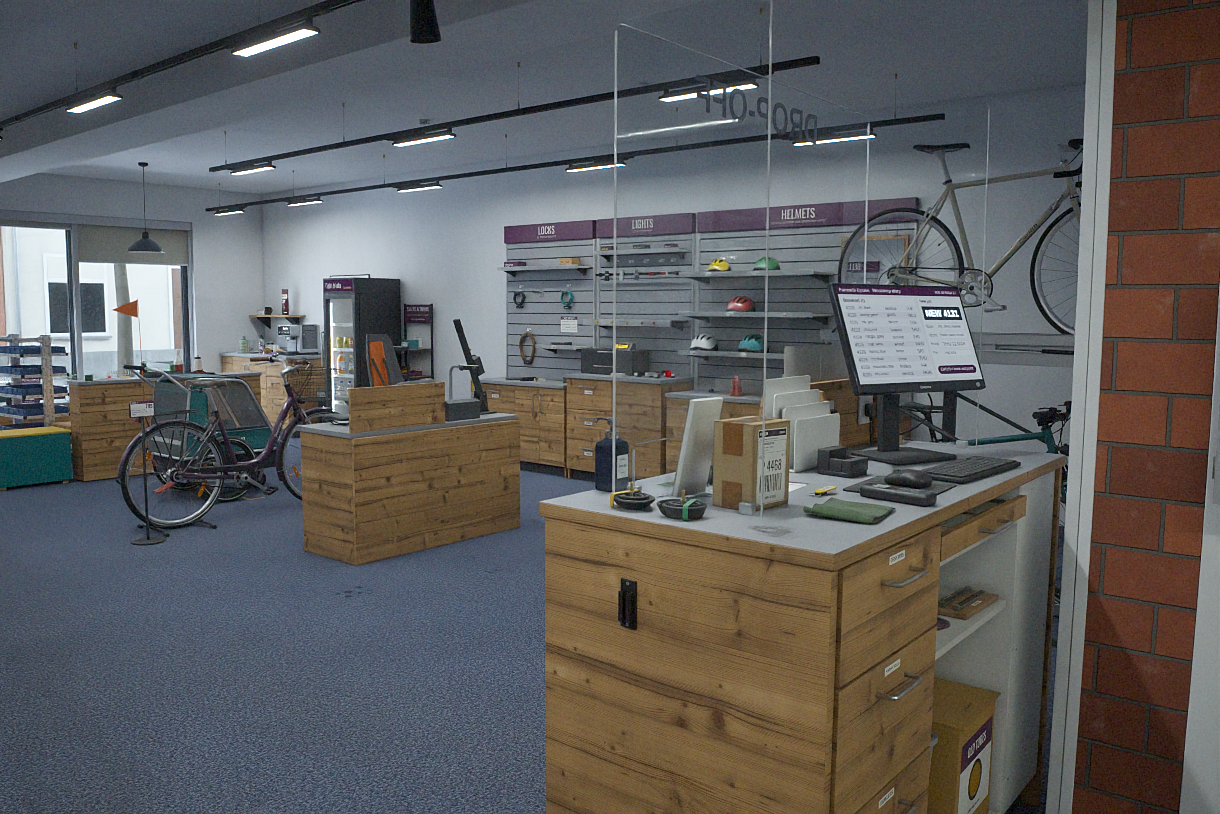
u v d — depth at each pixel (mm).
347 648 4046
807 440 2383
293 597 4758
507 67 5562
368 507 5393
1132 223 2204
